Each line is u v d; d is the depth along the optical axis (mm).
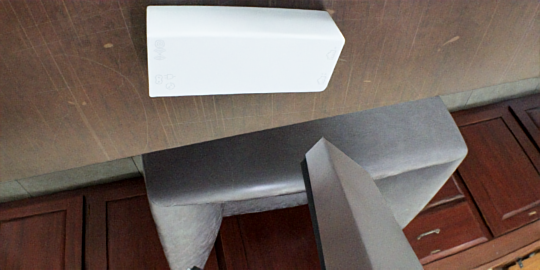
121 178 1760
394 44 223
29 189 1658
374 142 741
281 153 699
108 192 1652
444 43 232
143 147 246
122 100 209
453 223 1508
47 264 1429
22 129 205
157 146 248
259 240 1500
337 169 53
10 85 179
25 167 232
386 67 239
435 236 1477
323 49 181
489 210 1534
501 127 1823
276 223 1545
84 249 1500
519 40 246
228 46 167
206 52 166
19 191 1651
